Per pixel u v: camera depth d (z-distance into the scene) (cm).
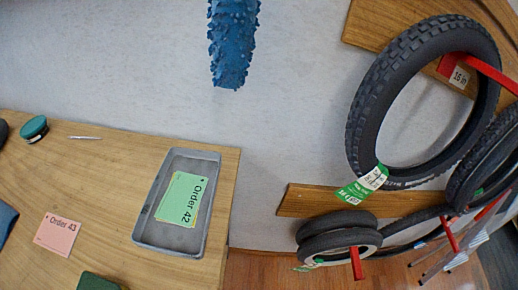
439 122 33.5
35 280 11.0
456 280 70.5
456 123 32.8
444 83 25.6
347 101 33.2
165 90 34.2
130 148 36.0
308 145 41.1
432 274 69.6
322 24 24.9
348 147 31.4
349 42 24.6
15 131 30.6
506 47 15.6
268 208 60.1
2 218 13.1
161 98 35.4
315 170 46.4
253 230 73.6
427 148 39.1
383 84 21.9
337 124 36.9
